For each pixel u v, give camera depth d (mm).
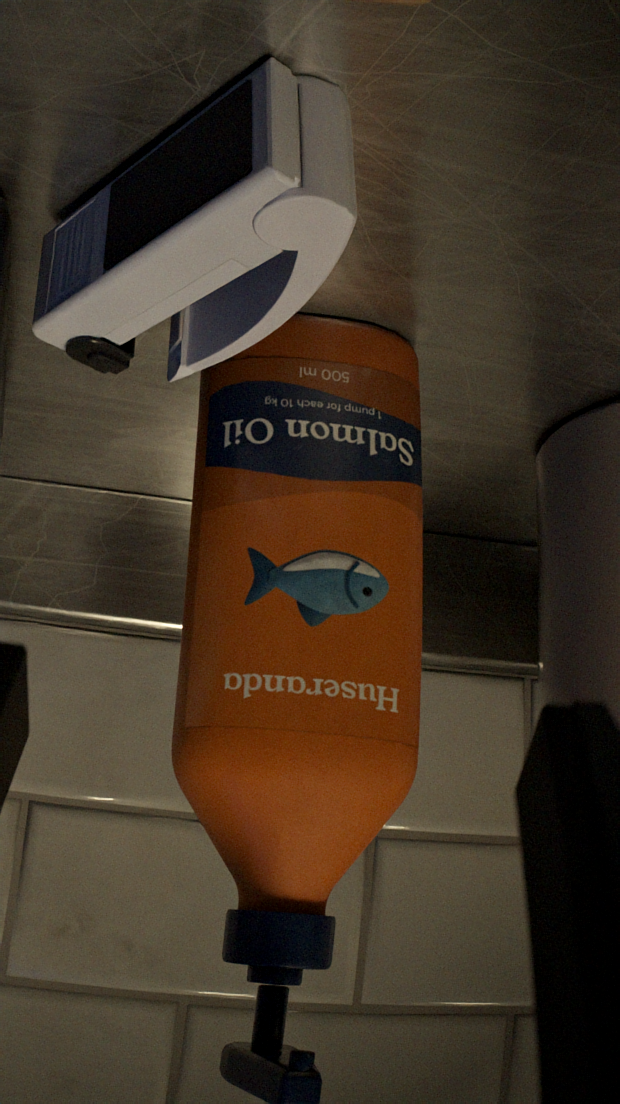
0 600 468
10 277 340
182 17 230
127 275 265
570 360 331
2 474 490
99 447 449
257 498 310
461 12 212
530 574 474
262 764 281
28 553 476
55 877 434
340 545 301
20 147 281
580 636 332
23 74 255
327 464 311
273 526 305
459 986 415
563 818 51
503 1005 412
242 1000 416
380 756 280
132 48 241
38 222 311
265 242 242
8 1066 404
